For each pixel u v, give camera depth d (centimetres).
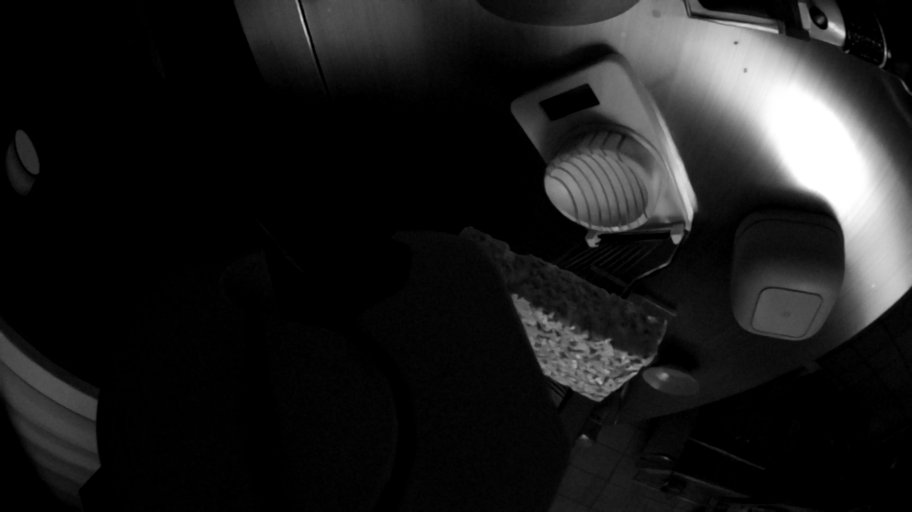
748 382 26.4
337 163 47.9
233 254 9.2
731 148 14.2
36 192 77.6
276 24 28.8
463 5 17.9
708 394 33.8
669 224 19.8
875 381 53.2
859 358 67.4
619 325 9.8
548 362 14.1
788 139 10.8
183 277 6.0
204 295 5.0
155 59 117.3
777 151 11.9
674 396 40.2
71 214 138.8
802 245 11.6
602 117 17.5
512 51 19.0
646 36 13.1
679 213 18.6
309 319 611.4
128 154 195.6
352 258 484.1
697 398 36.4
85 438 8.8
